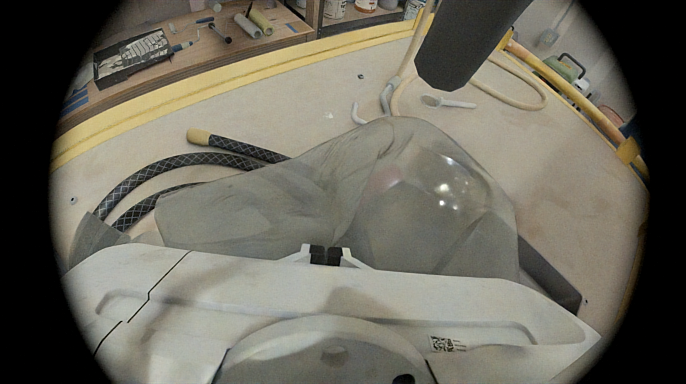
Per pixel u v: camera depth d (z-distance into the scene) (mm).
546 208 373
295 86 409
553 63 1424
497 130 444
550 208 375
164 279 86
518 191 380
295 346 55
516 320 92
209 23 1378
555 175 415
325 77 433
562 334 78
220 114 356
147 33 1222
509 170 399
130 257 95
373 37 525
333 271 113
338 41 494
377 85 445
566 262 331
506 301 105
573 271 326
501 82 532
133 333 59
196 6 1488
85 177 274
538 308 98
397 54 509
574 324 80
